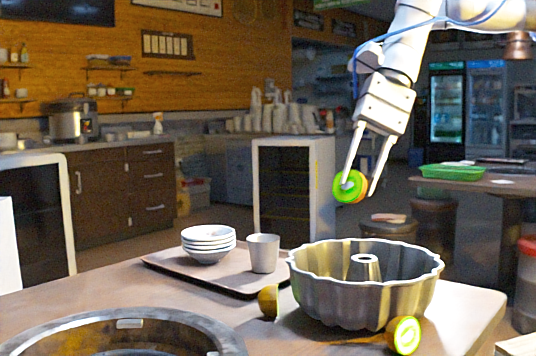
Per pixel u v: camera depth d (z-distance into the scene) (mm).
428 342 713
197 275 1042
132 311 854
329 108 5302
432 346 699
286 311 852
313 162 3374
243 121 5781
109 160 3911
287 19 6621
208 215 5080
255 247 1030
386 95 792
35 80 4032
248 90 6139
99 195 3864
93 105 3948
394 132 794
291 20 6748
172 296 932
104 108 4593
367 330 765
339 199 782
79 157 3699
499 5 814
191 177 5481
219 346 727
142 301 908
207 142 5633
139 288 977
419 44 808
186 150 5487
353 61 810
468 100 8094
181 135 5412
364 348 706
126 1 4655
